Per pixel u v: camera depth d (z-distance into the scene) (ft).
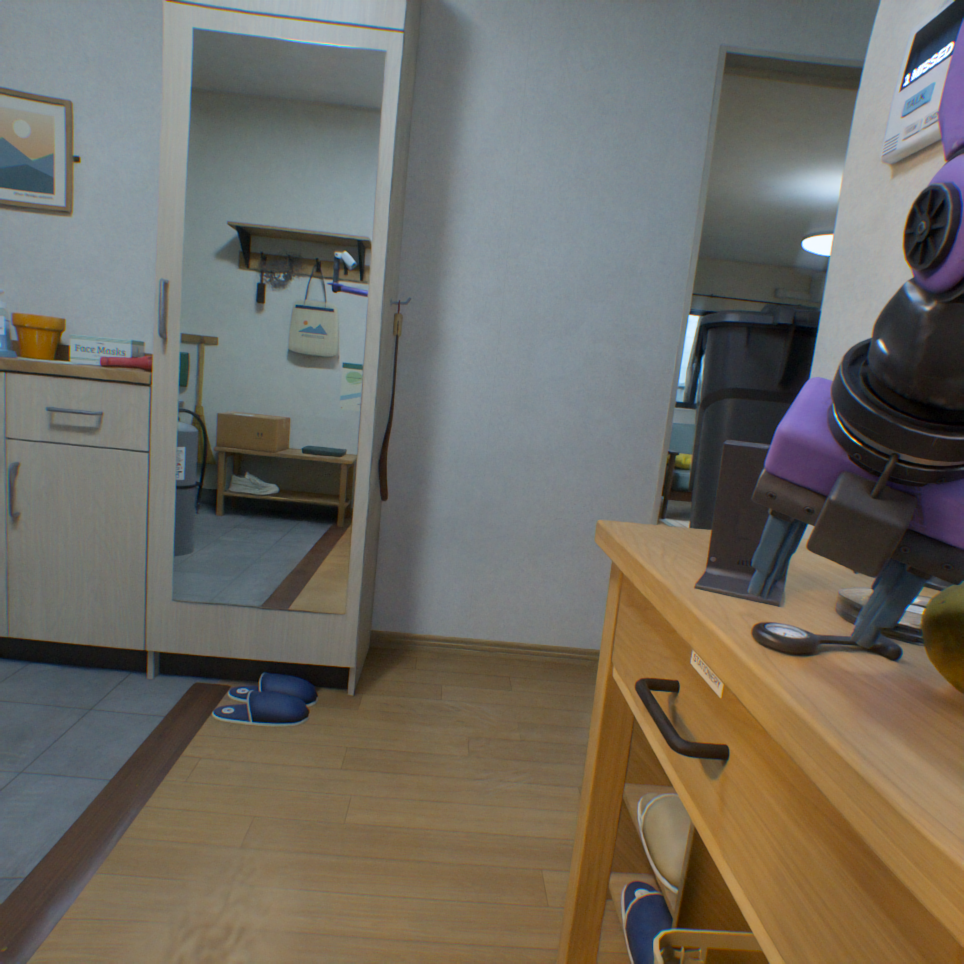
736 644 1.339
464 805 5.088
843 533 0.962
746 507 1.765
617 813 2.582
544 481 7.619
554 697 7.046
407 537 7.675
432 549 7.707
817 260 22.463
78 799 4.666
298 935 3.738
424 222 7.134
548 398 7.470
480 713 6.535
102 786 4.838
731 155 14.044
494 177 7.084
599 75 6.953
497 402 7.459
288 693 6.274
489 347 7.361
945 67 2.909
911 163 3.154
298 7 5.576
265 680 6.327
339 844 4.522
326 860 4.358
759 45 6.952
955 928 0.739
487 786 5.360
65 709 5.812
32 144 6.863
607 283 7.292
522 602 7.843
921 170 3.079
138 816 4.566
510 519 7.678
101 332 7.213
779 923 1.195
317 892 4.074
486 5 6.813
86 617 6.359
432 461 7.543
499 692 7.025
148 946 3.567
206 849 4.331
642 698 1.702
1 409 6.026
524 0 6.816
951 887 0.742
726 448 1.749
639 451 7.597
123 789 4.816
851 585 1.924
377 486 6.959
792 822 1.189
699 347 6.744
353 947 3.698
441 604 7.817
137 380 5.998
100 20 6.735
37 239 7.040
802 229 18.971
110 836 4.327
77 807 4.583
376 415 6.248
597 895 2.638
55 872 3.989
